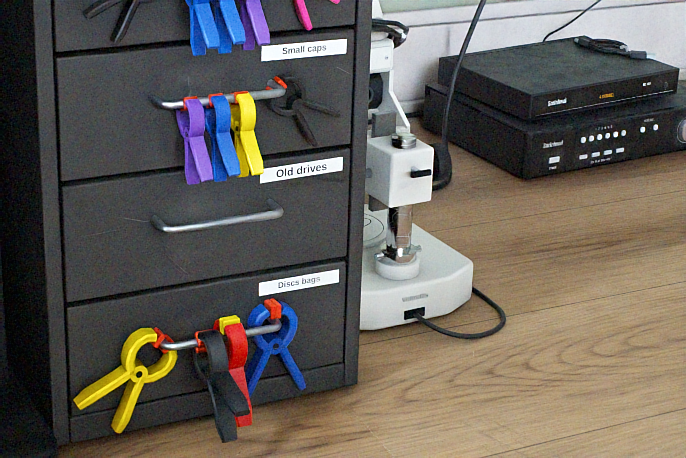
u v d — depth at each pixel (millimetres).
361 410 1305
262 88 1188
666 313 1511
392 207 1439
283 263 1255
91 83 1121
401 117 1493
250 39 1129
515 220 1736
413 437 1265
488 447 1253
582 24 2194
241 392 1173
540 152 1847
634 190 1843
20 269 1236
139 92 1142
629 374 1384
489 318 1487
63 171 1136
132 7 1098
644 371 1391
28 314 1233
